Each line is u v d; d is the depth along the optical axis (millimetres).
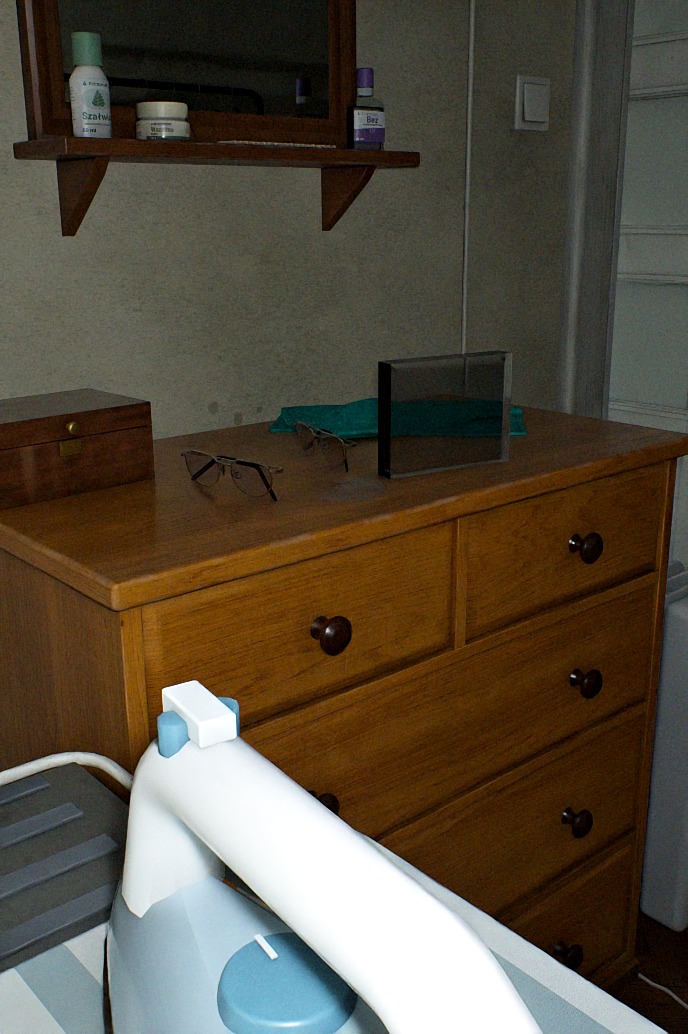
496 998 222
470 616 1149
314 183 1450
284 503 1037
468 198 1642
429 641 1109
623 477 1287
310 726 1022
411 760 1131
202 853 355
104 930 450
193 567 861
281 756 1000
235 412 1444
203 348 1388
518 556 1179
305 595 976
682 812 1587
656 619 1410
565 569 1246
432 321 1660
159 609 871
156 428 1366
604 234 1874
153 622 871
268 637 957
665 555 1390
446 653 1131
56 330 1246
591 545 1215
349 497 1057
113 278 1280
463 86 1596
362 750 1075
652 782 1622
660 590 1401
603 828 1438
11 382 1223
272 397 1481
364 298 1555
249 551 898
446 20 1545
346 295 1531
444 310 1672
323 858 261
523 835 1309
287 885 264
